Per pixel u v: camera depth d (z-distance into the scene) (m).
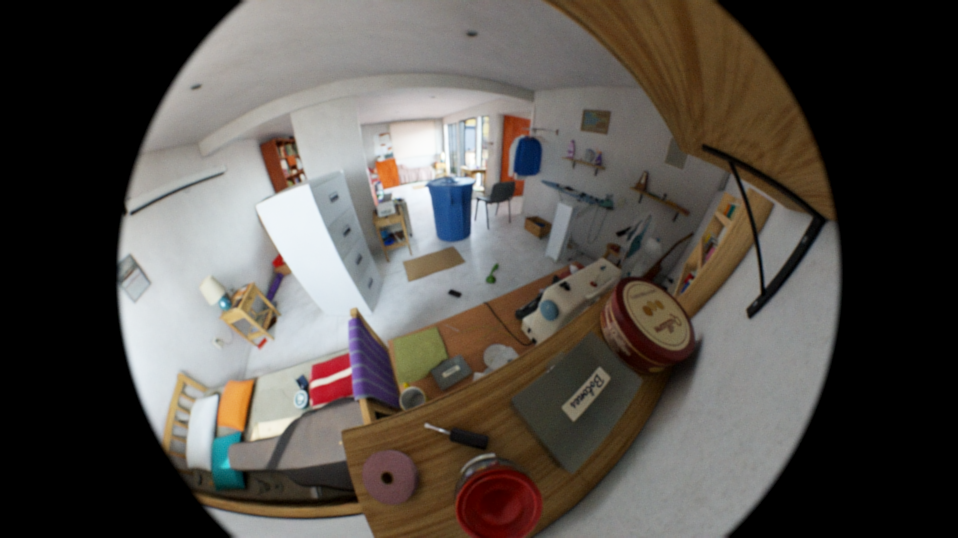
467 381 0.562
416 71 1.266
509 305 0.827
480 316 0.779
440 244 2.612
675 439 0.071
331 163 1.532
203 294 0.512
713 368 0.091
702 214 0.929
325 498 0.264
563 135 2.030
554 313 0.472
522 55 0.958
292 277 1.996
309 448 0.360
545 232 2.820
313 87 0.857
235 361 0.753
